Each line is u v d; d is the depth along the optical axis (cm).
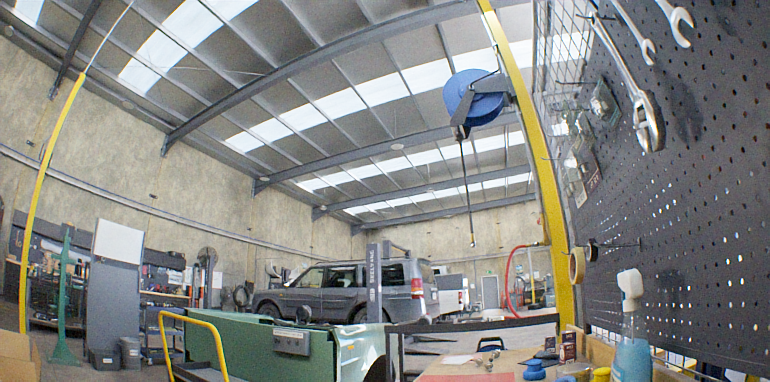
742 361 7.9
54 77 383.8
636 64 29.2
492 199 1621.7
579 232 78.2
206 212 900.5
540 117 148.7
